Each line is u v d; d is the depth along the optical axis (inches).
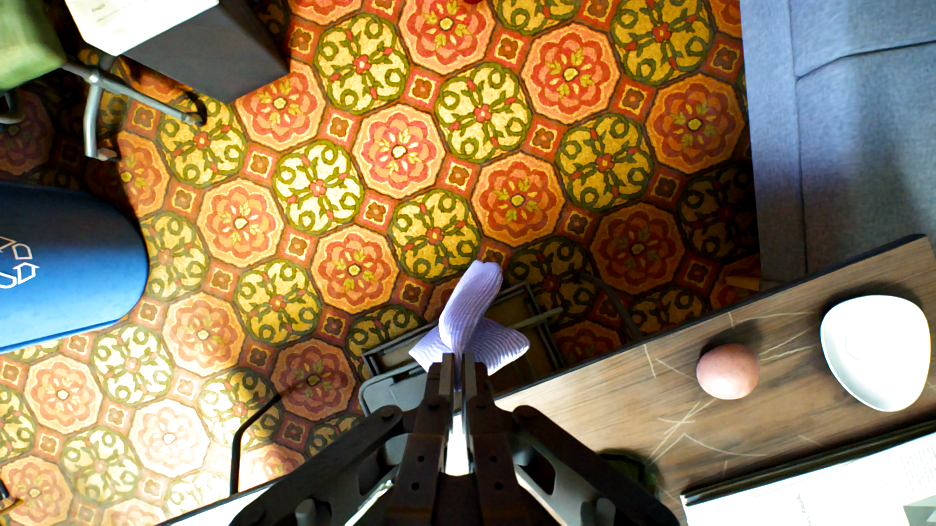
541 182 44.75
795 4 29.17
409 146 45.05
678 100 43.09
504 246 45.73
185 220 47.29
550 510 17.95
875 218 27.34
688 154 43.64
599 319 46.08
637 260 45.14
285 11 44.15
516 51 43.39
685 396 17.08
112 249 43.03
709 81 42.73
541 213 45.12
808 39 28.55
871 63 26.35
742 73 42.48
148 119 46.21
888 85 26.39
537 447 4.40
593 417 17.39
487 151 44.68
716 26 42.11
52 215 38.22
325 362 48.32
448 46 43.69
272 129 45.62
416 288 46.77
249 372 48.95
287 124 45.47
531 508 3.50
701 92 42.89
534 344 46.26
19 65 28.37
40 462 51.75
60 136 46.96
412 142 44.99
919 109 26.45
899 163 26.84
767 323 16.58
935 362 16.41
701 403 17.08
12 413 51.19
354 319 47.56
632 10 42.36
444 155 44.97
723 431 17.17
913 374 16.05
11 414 51.21
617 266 45.33
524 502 3.56
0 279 32.58
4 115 29.88
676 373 17.00
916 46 26.34
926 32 26.16
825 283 16.29
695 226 44.42
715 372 15.14
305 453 49.74
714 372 15.17
